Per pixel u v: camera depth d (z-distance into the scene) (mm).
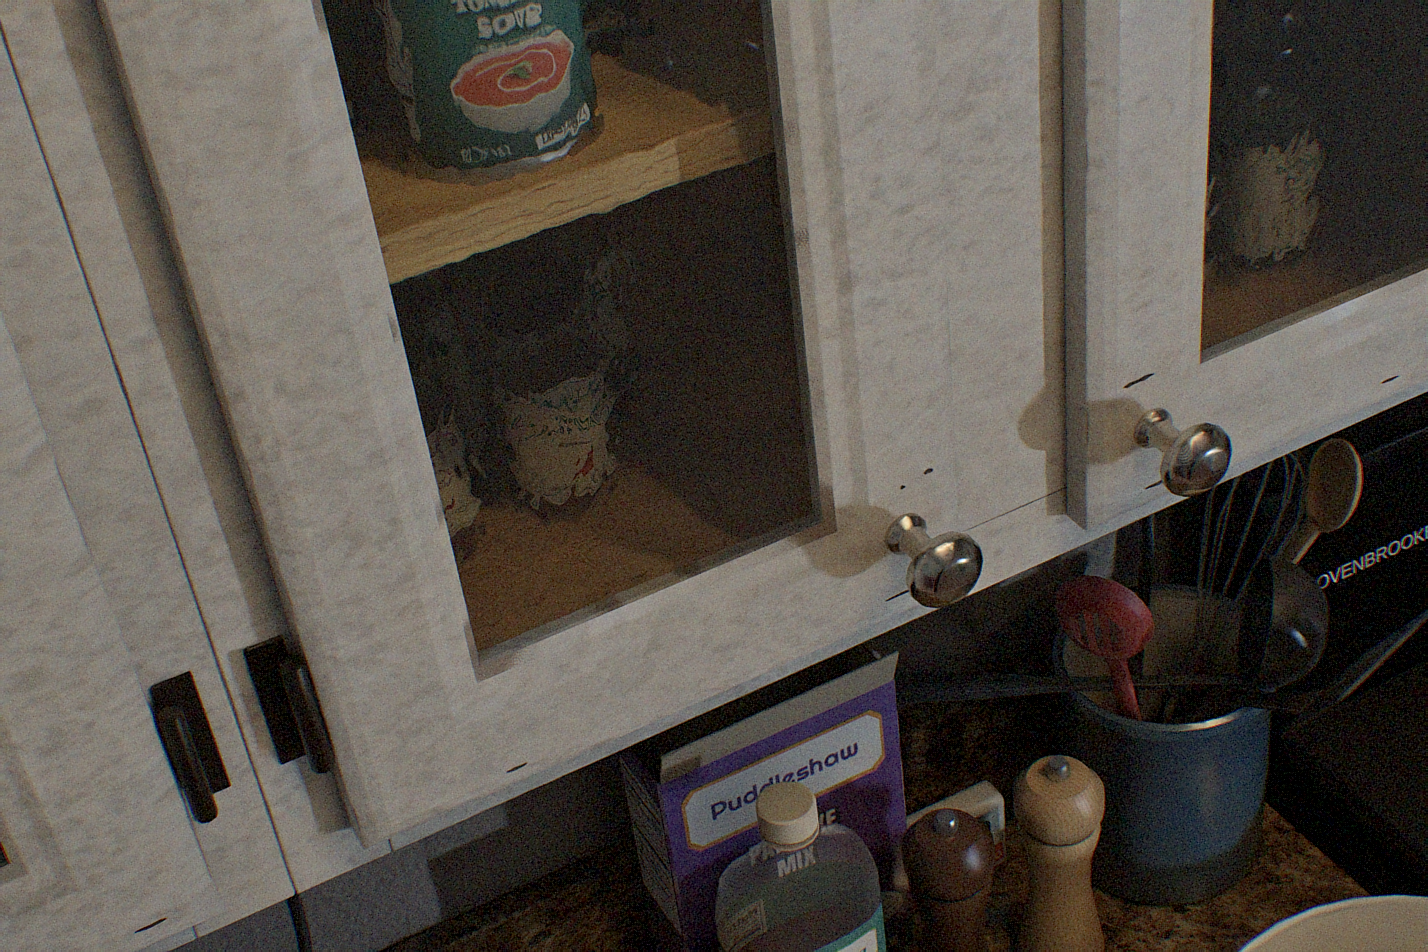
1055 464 835
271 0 562
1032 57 723
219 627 680
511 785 780
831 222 696
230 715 700
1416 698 1342
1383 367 873
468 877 1203
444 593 698
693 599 755
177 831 692
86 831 672
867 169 689
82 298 599
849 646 831
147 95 562
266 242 597
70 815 666
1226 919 1274
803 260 703
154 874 694
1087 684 1216
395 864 1170
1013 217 757
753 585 764
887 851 1226
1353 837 1328
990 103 725
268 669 695
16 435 591
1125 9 707
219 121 572
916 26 669
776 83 666
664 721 802
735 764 1126
